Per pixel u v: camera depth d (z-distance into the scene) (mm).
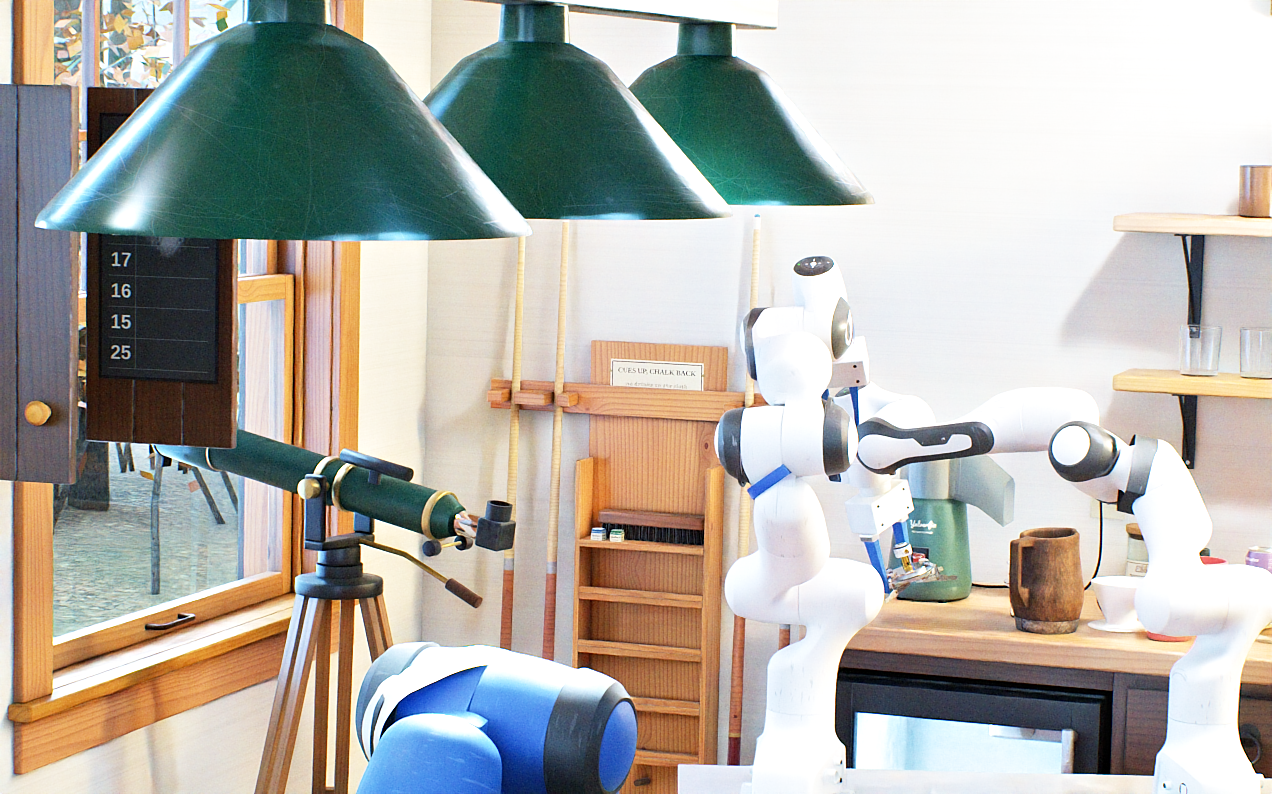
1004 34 5680
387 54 5878
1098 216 5652
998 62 5689
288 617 5496
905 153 5767
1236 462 5608
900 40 5749
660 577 5999
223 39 1962
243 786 5455
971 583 5586
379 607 4939
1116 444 4831
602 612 6048
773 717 4722
